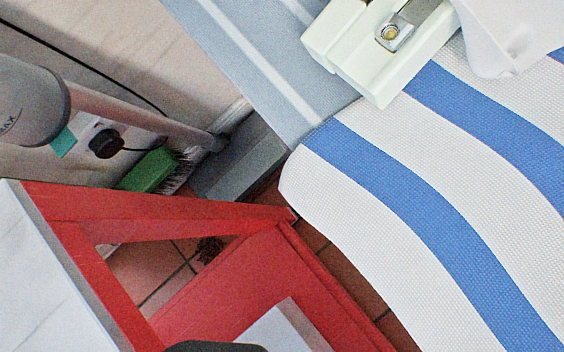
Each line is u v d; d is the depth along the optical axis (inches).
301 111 10.12
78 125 29.76
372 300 43.08
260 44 10.48
